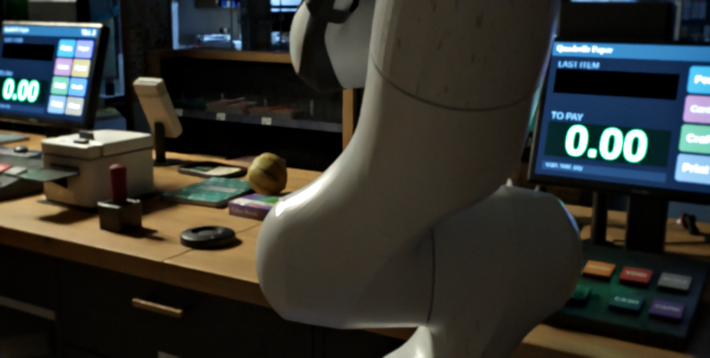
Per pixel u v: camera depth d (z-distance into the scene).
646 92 1.262
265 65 3.679
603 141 1.286
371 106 0.515
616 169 1.271
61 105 1.911
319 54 0.811
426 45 0.450
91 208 1.696
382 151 0.519
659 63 1.257
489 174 0.514
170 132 2.167
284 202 0.616
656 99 1.254
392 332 1.160
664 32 1.341
